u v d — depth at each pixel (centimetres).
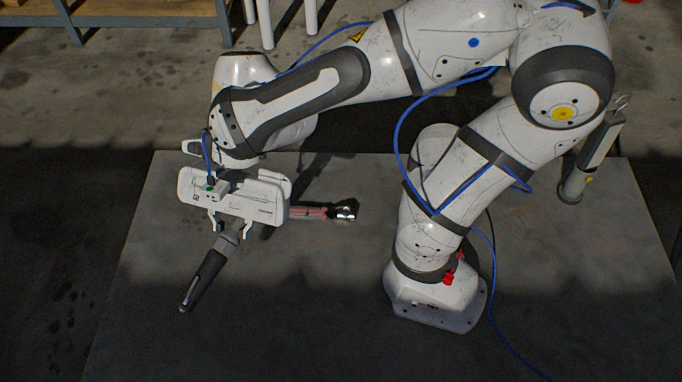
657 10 316.0
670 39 298.6
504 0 56.2
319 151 250.1
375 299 111.9
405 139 253.7
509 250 118.8
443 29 57.8
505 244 119.8
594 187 129.5
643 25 307.1
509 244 119.8
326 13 319.5
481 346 105.2
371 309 110.5
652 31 303.4
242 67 78.3
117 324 109.3
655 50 292.7
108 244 219.8
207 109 269.1
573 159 135.2
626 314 108.9
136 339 107.3
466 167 75.7
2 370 187.7
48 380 185.3
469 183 72.9
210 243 121.2
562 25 55.6
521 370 102.2
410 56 60.6
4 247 219.7
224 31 291.6
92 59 295.7
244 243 121.1
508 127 69.6
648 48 293.9
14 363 189.2
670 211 225.6
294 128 75.9
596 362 102.9
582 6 56.6
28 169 246.0
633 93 271.5
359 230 122.8
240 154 71.2
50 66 292.4
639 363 102.6
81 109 270.6
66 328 197.1
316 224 124.0
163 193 130.4
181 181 90.0
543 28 56.6
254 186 86.6
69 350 191.9
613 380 100.7
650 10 316.1
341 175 133.1
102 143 255.5
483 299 110.4
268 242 121.1
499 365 102.8
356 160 136.1
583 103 54.2
